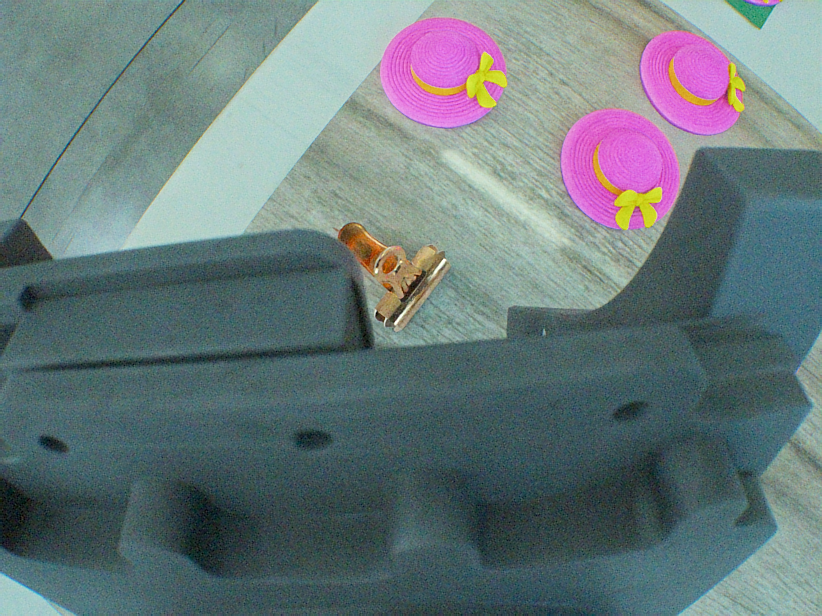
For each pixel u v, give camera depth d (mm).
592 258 191
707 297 52
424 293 180
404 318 180
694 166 51
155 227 198
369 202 195
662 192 187
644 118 190
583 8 198
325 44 201
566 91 196
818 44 196
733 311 52
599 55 197
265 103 200
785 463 183
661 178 187
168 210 198
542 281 191
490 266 192
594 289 190
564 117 195
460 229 193
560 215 193
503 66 193
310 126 199
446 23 194
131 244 198
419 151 196
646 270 66
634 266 190
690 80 181
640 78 196
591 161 188
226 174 199
